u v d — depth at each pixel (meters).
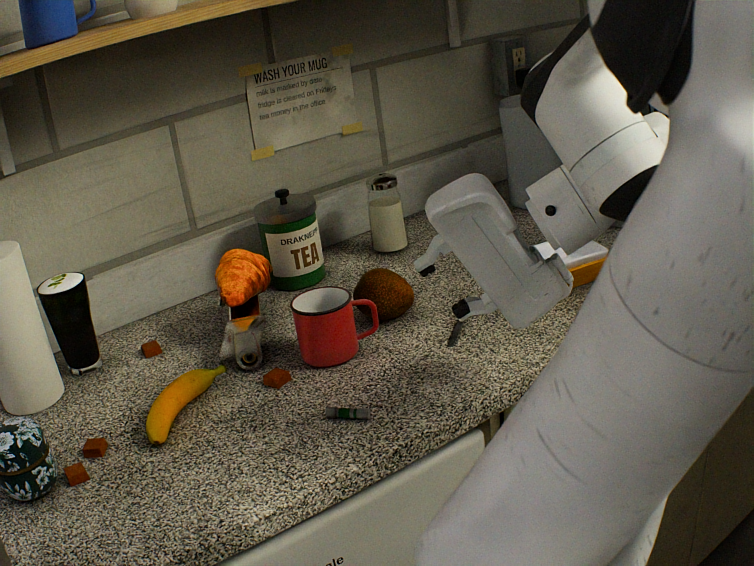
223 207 1.350
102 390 1.079
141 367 1.130
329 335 1.046
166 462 0.902
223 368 1.067
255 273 1.157
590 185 0.754
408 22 1.475
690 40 0.344
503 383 0.972
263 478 0.857
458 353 1.055
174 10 1.074
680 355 0.360
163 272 1.291
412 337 1.113
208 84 1.277
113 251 1.251
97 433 0.975
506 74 1.587
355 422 0.938
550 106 0.760
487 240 0.865
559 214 0.835
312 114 1.403
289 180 1.413
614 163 0.731
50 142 1.144
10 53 1.029
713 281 0.336
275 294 1.307
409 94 1.518
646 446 0.398
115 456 0.922
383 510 0.910
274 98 1.352
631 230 0.380
